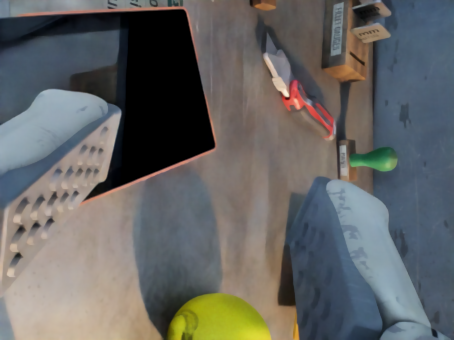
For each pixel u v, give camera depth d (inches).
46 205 2.22
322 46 22.34
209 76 15.90
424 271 24.15
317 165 21.58
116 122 3.05
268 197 18.39
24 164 2.11
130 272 12.99
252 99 17.79
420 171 24.71
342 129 23.73
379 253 2.39
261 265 17.84
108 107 3.03
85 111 2.75
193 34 15.35
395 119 25.86
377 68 26.83
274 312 18.39
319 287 2.44
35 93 10.46
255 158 17.81
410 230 24.82
